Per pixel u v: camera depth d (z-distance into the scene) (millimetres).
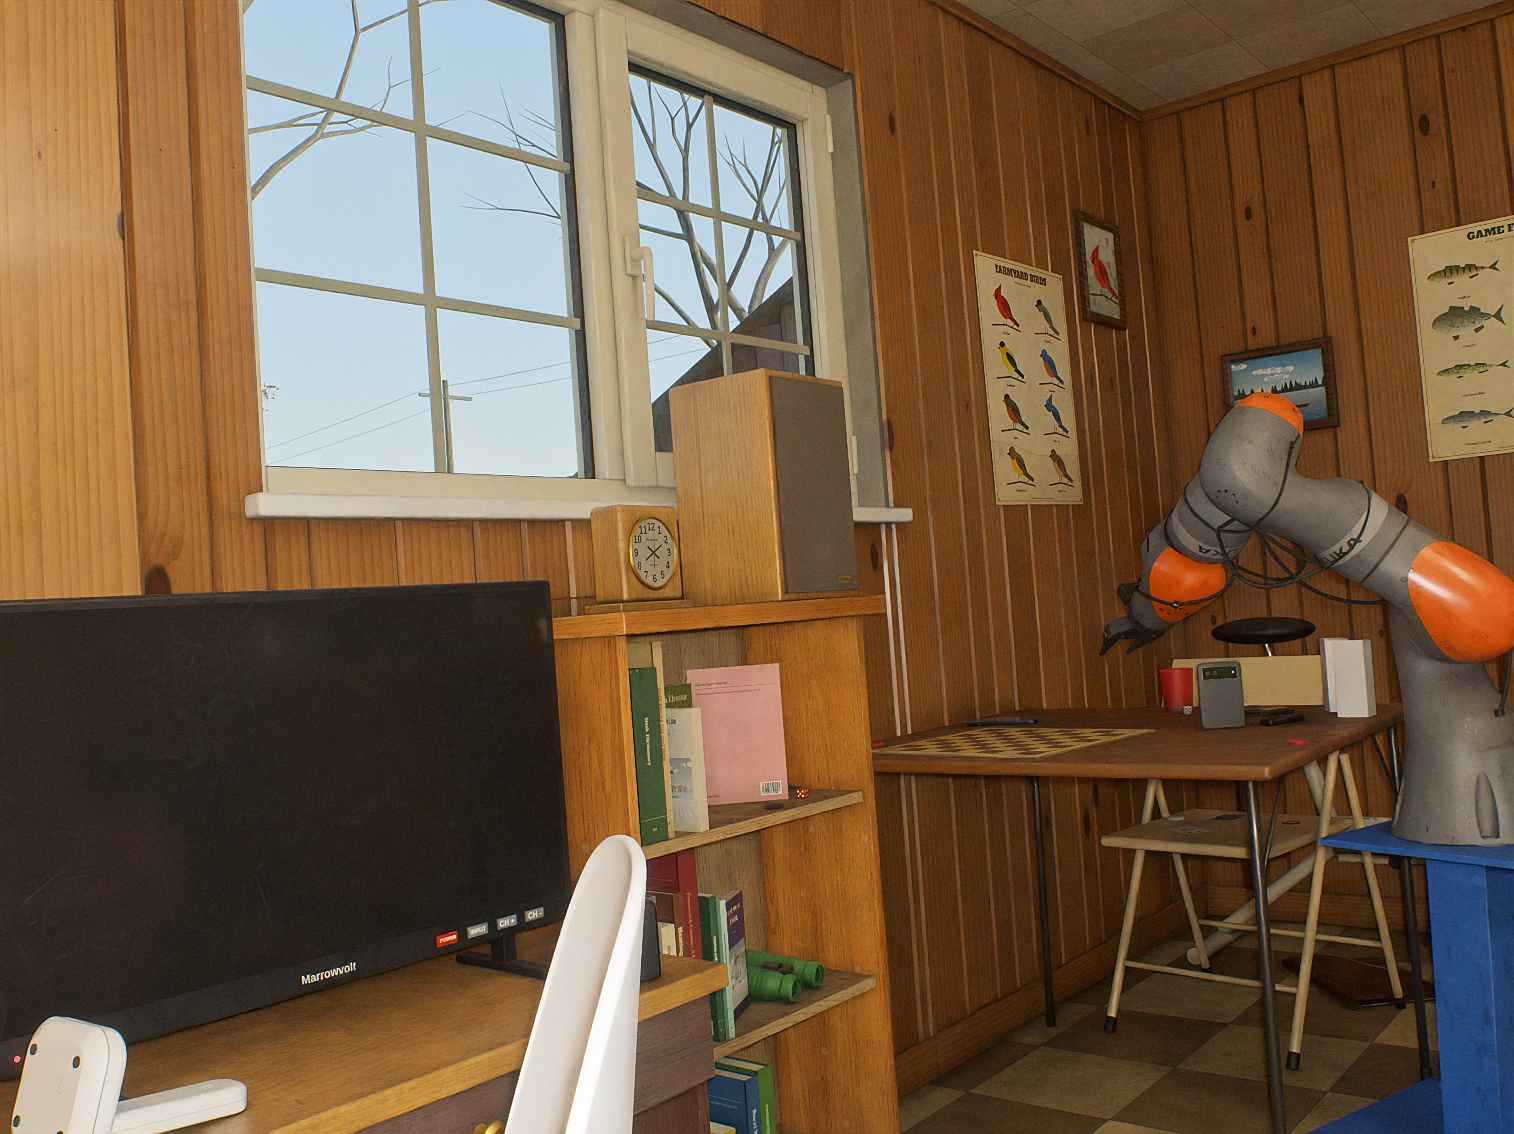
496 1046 1336
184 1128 1154
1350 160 3506
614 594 1864
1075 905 3201
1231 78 3658
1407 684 2110
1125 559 3568
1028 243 3275
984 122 3151
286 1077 1279
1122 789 3447
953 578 2881
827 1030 2217
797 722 2242
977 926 2851
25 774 1208
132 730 1289
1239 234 3708
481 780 1614
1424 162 3384
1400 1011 2834
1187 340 3817
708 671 2123
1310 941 2629
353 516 1706
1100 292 3558
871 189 2750
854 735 2165
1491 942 2005
